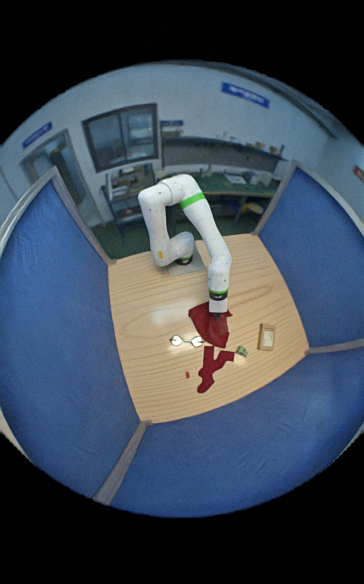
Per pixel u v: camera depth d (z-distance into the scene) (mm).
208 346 862
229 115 820
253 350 851
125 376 765
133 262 1090
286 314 953
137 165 1335
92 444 197
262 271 1097
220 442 345
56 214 411
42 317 295
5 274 158
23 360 163
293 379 605
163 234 660
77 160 1006
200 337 881
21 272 226
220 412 620
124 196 1454
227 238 1220
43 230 331
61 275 449
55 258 416
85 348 498
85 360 459
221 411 628
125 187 1390
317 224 581
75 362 390
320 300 705
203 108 730
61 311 409
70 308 471
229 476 124
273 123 769
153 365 807
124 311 936
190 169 1742
